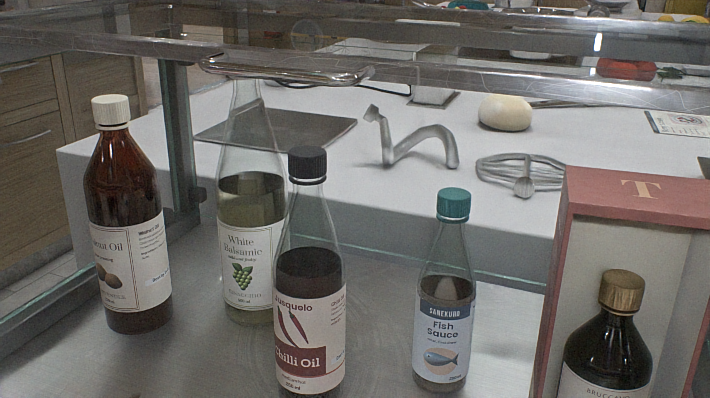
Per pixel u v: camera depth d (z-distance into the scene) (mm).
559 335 495
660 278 454
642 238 447
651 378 486
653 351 477
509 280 743
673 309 458
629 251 453
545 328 443
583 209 385
